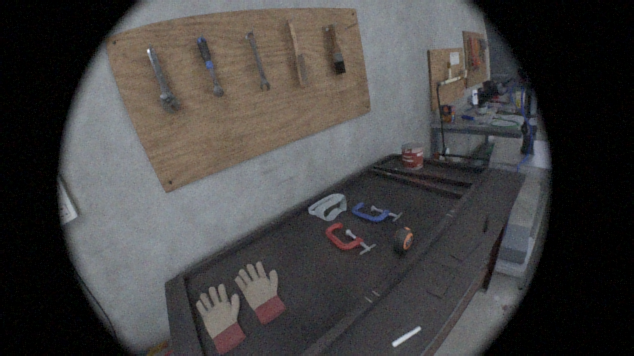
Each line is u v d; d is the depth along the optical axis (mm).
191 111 713
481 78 2175
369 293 535
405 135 1498
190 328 544
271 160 947
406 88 1396
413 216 801
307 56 915
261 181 942
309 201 1044
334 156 1155
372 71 1182
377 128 1307
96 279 640
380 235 754
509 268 1107
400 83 1348
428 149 1738
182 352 503
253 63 794
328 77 1002
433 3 1412
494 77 3091
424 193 919
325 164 1131
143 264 734
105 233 644
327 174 1155
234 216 906
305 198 1104
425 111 1594
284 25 823
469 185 862
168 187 722
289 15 825
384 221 818
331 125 1074
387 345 430
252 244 881
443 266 567
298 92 930
